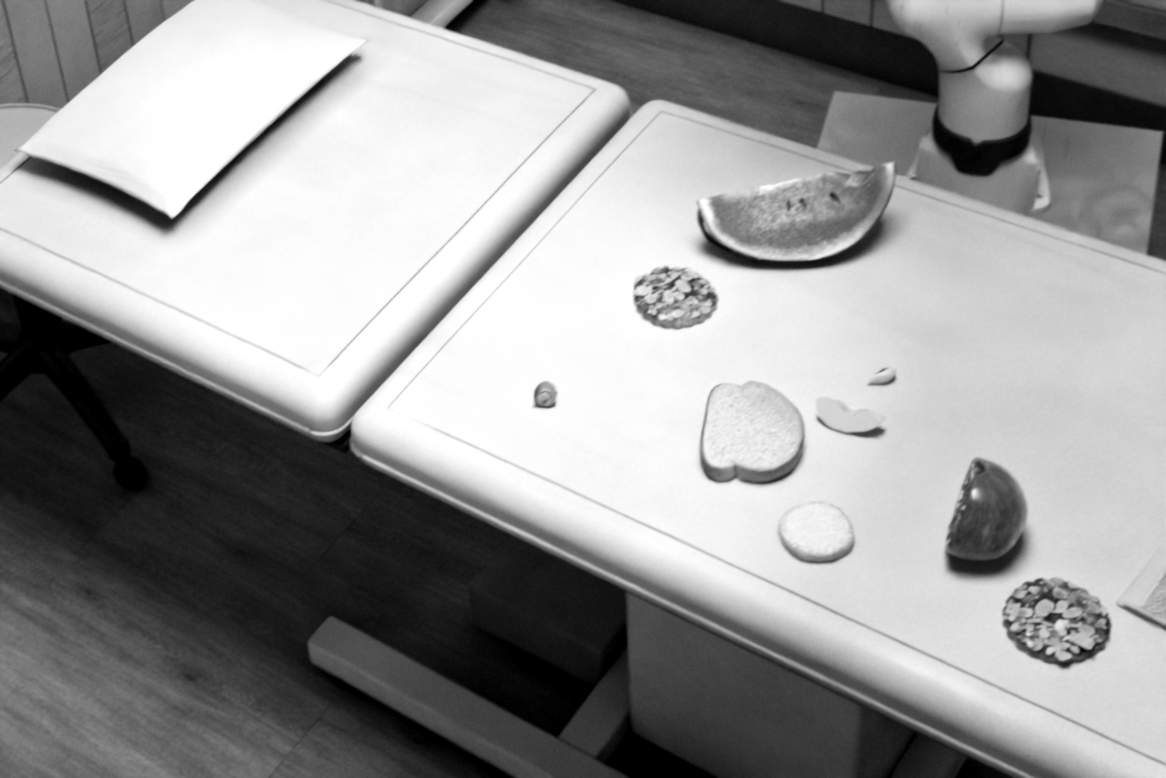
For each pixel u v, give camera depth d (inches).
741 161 105.12
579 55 160.98
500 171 107.74
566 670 115.18
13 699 121.94
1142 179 109.88
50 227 110.34
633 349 96.12
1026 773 78.29
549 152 108.41
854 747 99.51
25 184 113.63
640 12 163.98
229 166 111.70
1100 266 95.29
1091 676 78.79
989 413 89.62
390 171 109.17
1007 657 80.06
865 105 118.34
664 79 156.89
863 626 82.34
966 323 93.88
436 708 113.09
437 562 124.55
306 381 98.39
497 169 107.89
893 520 85.97
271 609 123.90
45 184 113.28
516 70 114.19
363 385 98.71
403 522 127.42
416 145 110.48
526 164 107.87
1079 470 86.43
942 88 106.50
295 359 99.54
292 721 117.43
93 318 106.36
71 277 107.18
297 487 131.11
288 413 98.94
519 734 110.92
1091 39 139.25
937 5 101.93
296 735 116.66
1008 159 106.87
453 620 121.02
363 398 98.94
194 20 117.07
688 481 89.45
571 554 89.98
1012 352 92.06
